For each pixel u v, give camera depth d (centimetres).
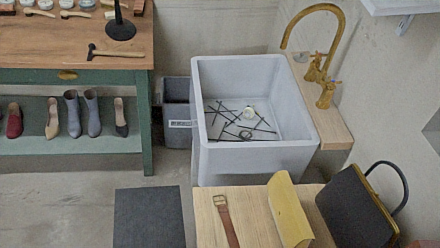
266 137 170.9
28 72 177.7
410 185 108.8
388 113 117.6
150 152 222.6
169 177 240.4
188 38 230.9
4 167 243.2
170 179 239.3
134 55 172.6
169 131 244.0
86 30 188.1
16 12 196.2
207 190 126.0
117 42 182.1
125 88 257.1
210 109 183.4
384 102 119.6
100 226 215.1
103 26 191.2
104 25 191.8
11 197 227.7
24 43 178.4
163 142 261.6
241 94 187.2
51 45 178.3
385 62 119.2
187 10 217.8
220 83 181.4
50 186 233.7
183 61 243.0
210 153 136.2
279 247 112.4
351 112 138.5
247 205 122.3
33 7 200.3
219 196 124.4
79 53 174.9
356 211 105.6
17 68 175.9
